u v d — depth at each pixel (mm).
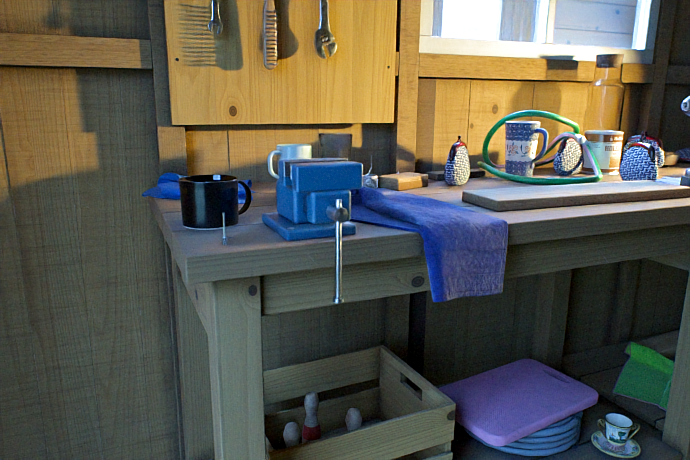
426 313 1692
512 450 1342
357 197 1024
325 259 792
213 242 777
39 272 1225
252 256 746
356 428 1173
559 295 1745
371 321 1616
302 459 1038
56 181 1199
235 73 1247
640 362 1843
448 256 850
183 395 1314
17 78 1128
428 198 1112
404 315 1609
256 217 943
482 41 1525
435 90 1531
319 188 752
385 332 1636
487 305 1784
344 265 808
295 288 837
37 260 1218
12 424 1274
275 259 760
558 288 1736
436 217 868
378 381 1674
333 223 830
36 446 1306
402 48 1419
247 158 1358
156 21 1173
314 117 1346
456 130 1589
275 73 1284
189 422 1327
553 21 1608
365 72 1374
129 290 1314
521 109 1667
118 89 1210
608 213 1008
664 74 1823
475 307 1765
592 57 1697
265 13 1208
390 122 1433
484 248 889
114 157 1237
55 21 1134
